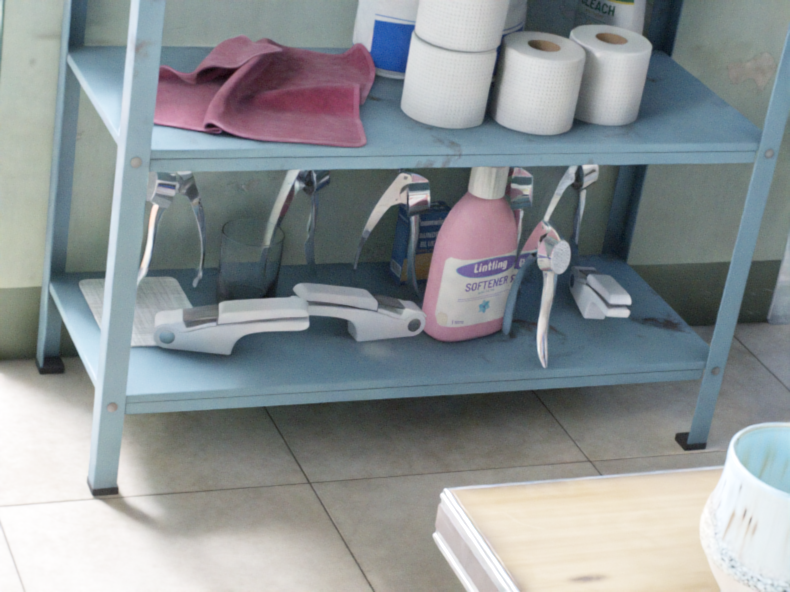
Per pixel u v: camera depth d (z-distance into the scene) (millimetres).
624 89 2569
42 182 2664
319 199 2825
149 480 2554
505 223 2652
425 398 2842
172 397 2479
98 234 2729
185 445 2640
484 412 2831
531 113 2511
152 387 2479
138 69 2257
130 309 2397
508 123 2528
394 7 2582
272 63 2606
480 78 2484
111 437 2472
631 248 3057
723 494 1102
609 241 3014
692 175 3033
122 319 2400
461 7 2437
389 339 2679
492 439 2768
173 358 2550
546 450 2763
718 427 2890
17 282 2720
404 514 2569
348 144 2402
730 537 1092
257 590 2378
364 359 2620
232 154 2352
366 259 2899
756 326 3201
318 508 2553
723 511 1099
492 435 2778
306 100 2475
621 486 1232
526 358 2688
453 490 1200
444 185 2887
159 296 2688
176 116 2403
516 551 1151
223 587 2373
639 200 2964
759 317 3211
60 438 2611
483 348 2695
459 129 2504
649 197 3024
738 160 2615
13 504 2463
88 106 2636
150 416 2692
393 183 2701
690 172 3030
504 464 2714
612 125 2590
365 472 2645
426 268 2830
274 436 2692
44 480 2519
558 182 2853
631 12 2704
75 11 2550
